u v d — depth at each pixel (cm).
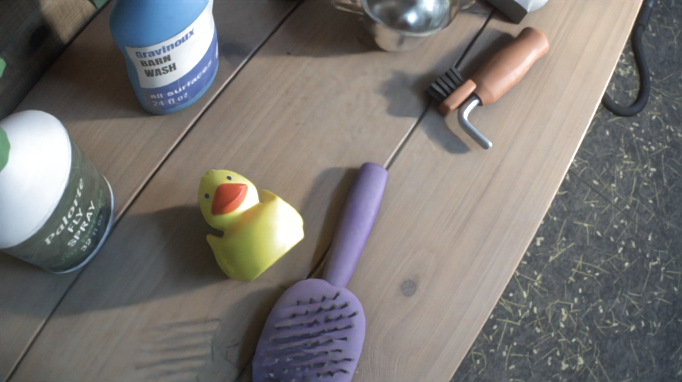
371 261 49.2
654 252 154.5
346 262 47.2
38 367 42.3
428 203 51.3
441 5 50.5
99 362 43.4
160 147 48.9
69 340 43.4
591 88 57.6
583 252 150.6
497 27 57.5
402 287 49.0
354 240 47.7
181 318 45.5
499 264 50.9
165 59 40.4
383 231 50.0
